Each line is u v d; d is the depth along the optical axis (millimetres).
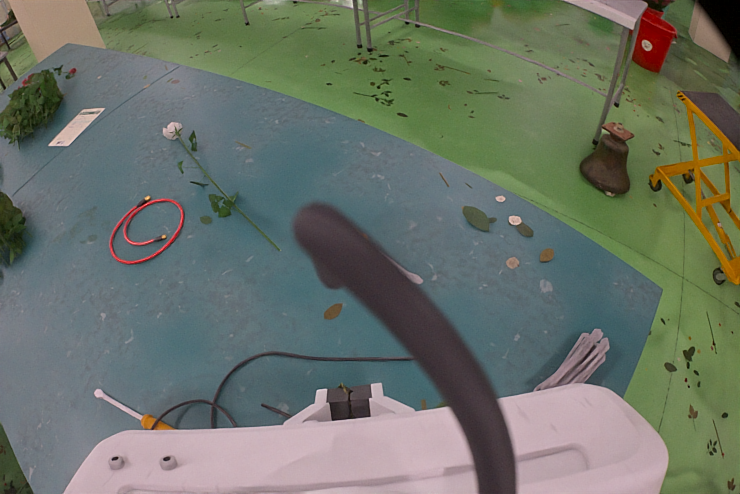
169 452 138
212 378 694
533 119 2121
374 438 134
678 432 1150
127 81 1388
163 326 761
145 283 821
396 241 790
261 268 798
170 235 880
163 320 768
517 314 679
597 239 1645
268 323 735
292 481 117
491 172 1921
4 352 786
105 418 676
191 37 3416
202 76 1271
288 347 706
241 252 825
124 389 702
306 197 879
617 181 1679
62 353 761
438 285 729
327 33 2976
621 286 673
